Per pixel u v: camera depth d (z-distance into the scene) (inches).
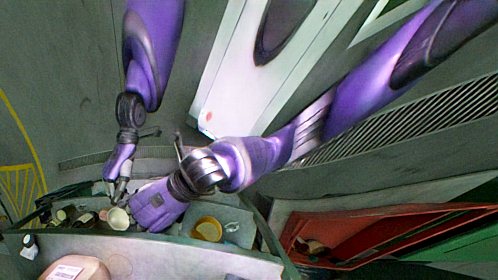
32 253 20.80
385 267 48.18
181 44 35.77
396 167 39.23
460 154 37.91
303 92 35.05
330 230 33.66
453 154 37.94
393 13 31.31
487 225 29.04
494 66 33.05
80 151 58.56
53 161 64.49
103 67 41.37
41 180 73.66
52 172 68.88
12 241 24.60
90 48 40.79
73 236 18.94
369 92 12.67
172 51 15.10
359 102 12.97
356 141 37.62
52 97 49.24
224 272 15.72
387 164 39.04
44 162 65.90
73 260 19.80
